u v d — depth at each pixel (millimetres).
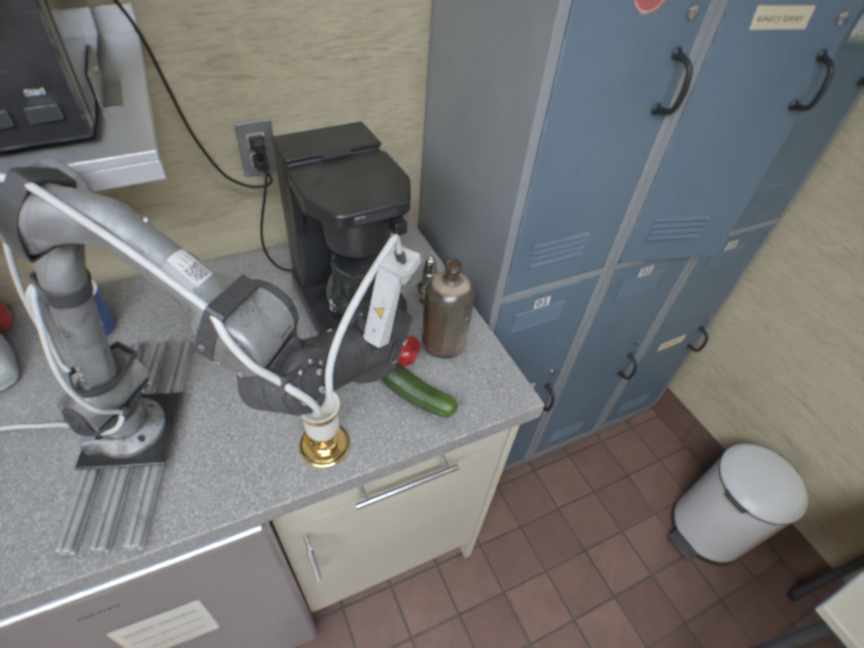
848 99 1064
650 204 1015
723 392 1677
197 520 718
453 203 1077
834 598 848
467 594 1501
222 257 1120
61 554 665
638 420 1974
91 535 692
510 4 723
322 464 785
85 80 528
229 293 424
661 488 1777
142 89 621
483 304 1074
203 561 765
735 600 1524
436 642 1407
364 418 854
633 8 683
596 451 1867
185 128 907
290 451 803
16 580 644
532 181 835
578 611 1484
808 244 1297
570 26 663
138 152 514
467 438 855
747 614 1497
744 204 1062
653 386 1805
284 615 1107
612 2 663
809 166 1192
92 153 508
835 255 1242
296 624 1192
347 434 826
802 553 1543
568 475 1793
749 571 1588
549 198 881
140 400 801
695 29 754
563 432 1724
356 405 872
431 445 827
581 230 984
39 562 662
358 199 742
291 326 465
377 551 1184
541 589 1522
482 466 1085
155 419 780
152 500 725
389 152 1124
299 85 940
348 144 836
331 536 1006
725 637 1450
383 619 1440
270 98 934
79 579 654
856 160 1142
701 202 1036
